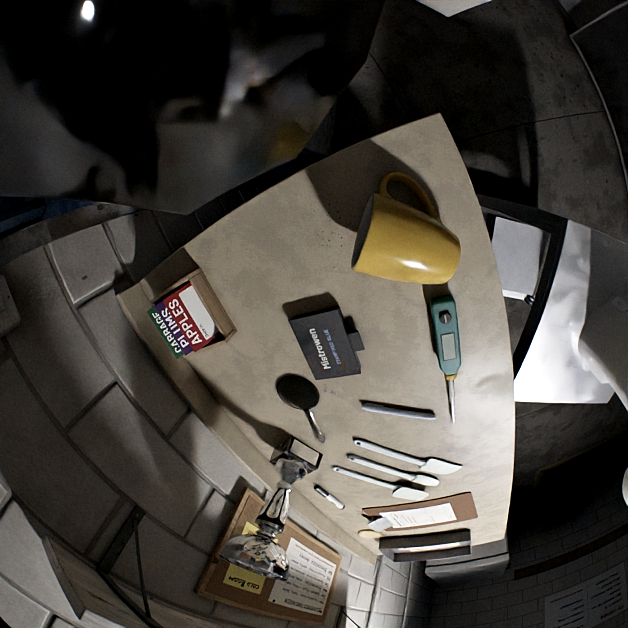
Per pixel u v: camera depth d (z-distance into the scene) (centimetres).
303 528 66.3
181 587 28.5
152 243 54.5
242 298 43.1
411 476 54.1
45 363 26.8
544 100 69.7
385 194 28.6
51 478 20.6
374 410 46.1
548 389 47.9
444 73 79.2
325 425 52.4
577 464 157.3
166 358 48.6
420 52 76.5
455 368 37.9
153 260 53.9
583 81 54.2
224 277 42.1
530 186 92.2
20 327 23.6
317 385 47.8
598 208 83.0
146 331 46.0
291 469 51.7
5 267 21.7
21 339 23.4
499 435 44.8
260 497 59.1
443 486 55.8
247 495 53.6
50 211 161.6
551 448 155.5
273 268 39.5
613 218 81.3
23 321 24.3
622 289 33.5
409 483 57.2
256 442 61.2
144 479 35.8
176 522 36.7
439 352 37.4
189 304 41.5
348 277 37.7
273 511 42.6
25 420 20.4
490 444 46.4
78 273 35.9
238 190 95.1
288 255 38.1
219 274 42.0
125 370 41.1
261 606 37.8
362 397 46.9
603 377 33.9
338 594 63.0
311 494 69.0
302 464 53.2
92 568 17.2
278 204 35.1
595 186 78.9
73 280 34.8
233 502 51.4
